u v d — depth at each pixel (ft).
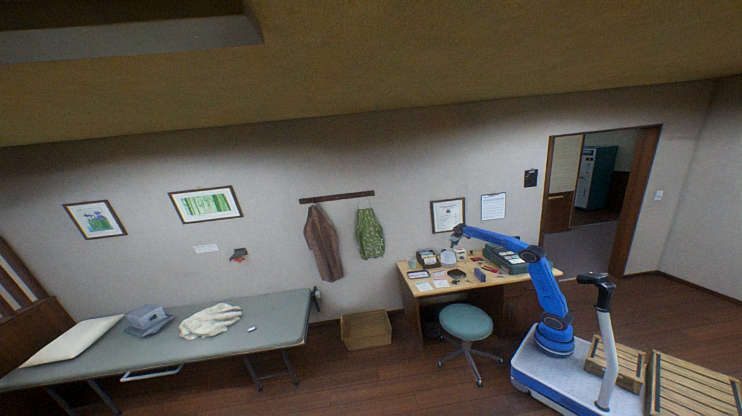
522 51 2.551
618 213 14.478
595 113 6.328
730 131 6.336
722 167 6.596
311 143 5.842
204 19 1.194
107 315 6.874
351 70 2.577
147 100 2.882
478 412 4.867
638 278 8.417
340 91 3.452
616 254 8.432
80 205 5.741
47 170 5.446
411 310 6.571
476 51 2.402
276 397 5.605
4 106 2.546
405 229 6.925
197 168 5.766
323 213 6.495
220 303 6.143
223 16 1.190
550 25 1.975
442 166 6.390
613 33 2.308
